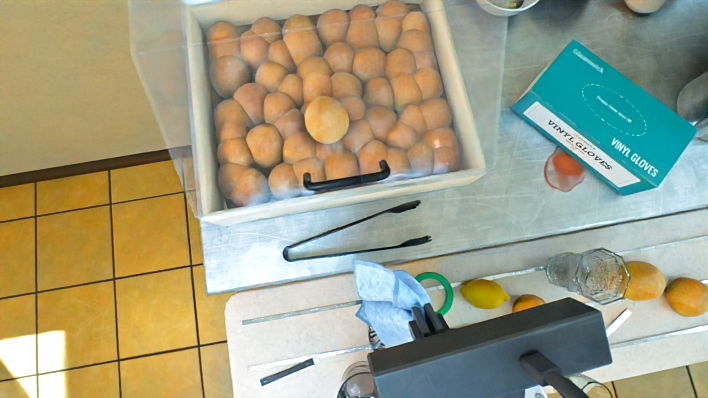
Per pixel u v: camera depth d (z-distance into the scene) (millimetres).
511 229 597
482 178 613
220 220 533
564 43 667
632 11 683
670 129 562
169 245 1468
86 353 1382
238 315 622
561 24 675
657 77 657
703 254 657
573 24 675
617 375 614
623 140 557
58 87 933
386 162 471
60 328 1398
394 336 471
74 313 1410
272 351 612
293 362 607
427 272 633
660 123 563
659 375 1403
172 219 1489
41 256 1450
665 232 664
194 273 1448
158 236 1475
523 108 614
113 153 1396
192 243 1471
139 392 1359
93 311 1413
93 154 1372
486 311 631
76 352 1382
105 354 1383
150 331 1402
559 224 600
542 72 608
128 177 1520
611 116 564
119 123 1176
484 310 631
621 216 605
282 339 616
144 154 1447
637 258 653
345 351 612
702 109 594
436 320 335
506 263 648
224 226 590
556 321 187
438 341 197
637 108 568
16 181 1481
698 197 614
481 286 597
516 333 185
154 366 1378
